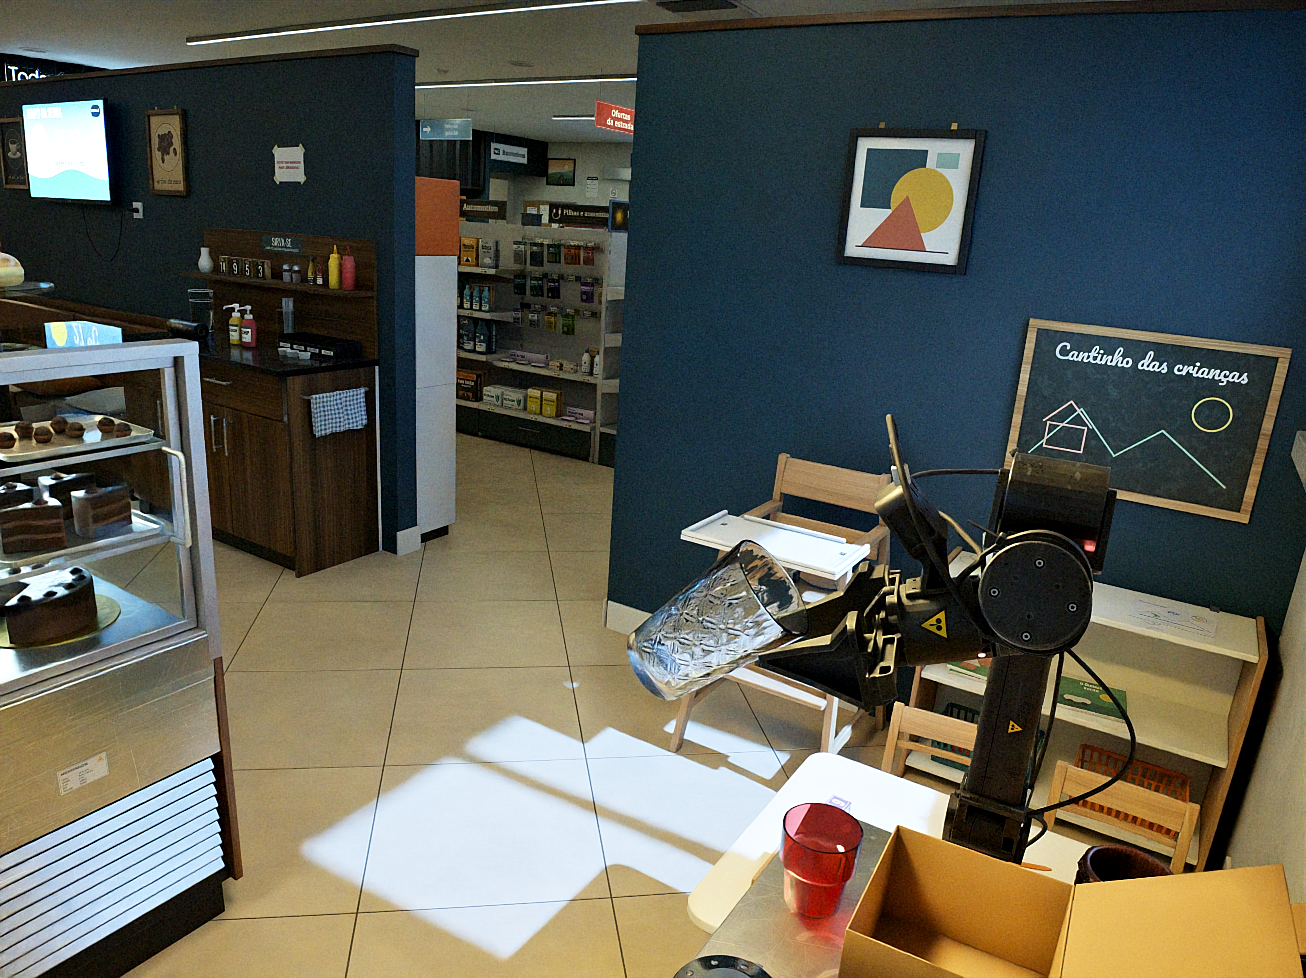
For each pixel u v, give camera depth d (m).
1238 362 2.287
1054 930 0.834
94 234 5.103
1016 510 0.583
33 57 7.674
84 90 4.868
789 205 2.858
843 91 2.691
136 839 1.764
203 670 1.807
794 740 2.904
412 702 2.971
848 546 2.500
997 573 0.524
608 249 5.660
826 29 2.678
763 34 2.784
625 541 3.493
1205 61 2.193
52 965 1.649
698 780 2.657
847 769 1.871
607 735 2.861
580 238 6.260
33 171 5.194
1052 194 2.448
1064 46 2.353
